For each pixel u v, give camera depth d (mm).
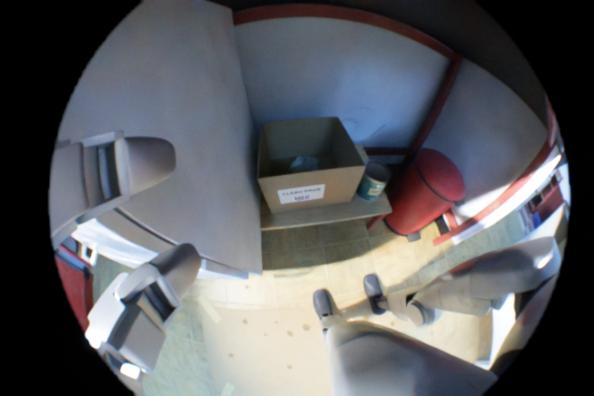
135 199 79
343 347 105
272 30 304
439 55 328
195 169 184
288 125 553
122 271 509
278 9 206
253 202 486
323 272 654
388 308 419
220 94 248
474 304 109
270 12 211
